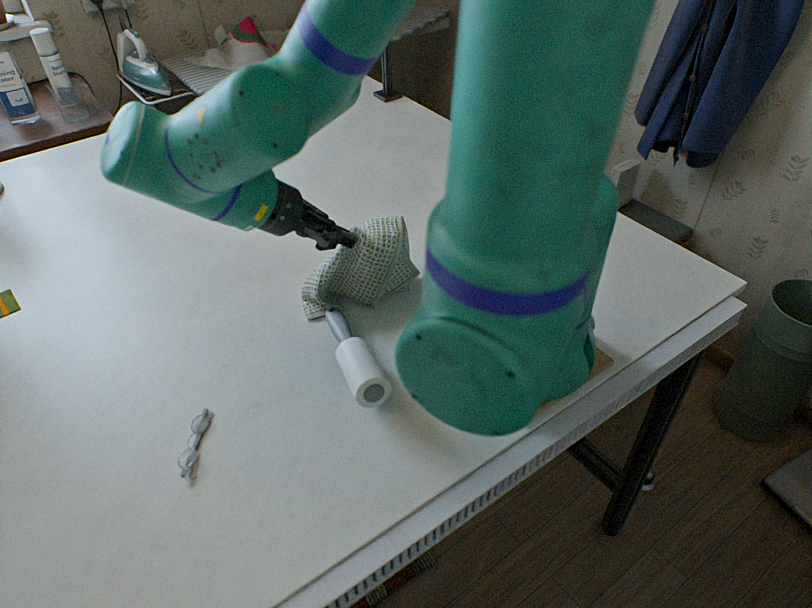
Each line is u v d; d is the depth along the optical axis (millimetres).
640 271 1037
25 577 664
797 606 1450
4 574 667
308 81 670
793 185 1599
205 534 697
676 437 1822
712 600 1465
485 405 583
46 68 1615
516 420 574
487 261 496
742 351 1723
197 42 2079
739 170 1701
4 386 876
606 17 360
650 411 1259
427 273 563
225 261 1089
